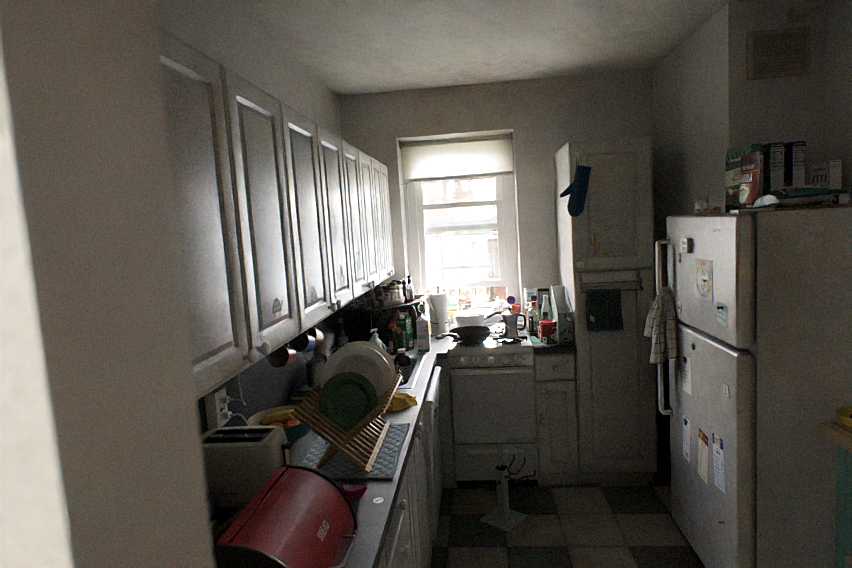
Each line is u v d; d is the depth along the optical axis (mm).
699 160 2876
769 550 1986
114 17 296
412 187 3932
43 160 245
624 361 3149
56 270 249
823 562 1972
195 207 1128
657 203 3574
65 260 254
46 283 243
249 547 1025
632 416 3180
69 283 256
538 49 2980
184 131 1101
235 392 1941
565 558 2618
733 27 2480
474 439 3252
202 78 1192
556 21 2570
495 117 3658
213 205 1206
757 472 1959
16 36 233
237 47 2133
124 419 290
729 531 2060
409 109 3706
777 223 1859
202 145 1171
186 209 1092
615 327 3063
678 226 2413
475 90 3651
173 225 347
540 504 3126
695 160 2928
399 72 3253
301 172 1836
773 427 1936
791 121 2501
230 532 1071
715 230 2041
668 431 3356
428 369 2826
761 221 1863
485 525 2946
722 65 2559
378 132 3743
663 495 3138
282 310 1591
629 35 2841
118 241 293
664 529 2804
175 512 332
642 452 3203
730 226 1919
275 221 1574
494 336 3429
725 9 2500
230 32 2076
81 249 265
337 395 1800
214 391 1746
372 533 1340
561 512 3027
